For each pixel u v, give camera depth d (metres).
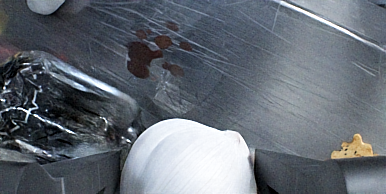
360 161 0.087
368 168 0.085
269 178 0.138
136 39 0.428
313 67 0.370
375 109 0.357
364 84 0.357
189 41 0.408
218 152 0.137
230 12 0.389
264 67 0.386
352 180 0.083
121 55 0.437
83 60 0.455
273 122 0.391
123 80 0.441
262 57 0.385
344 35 0.357
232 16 0.389
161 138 0.142
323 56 0.366
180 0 0.405
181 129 0.145
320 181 0.096
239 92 0.399
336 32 0.359
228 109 0.405
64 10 0.454
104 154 0.145
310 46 0.369
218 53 0.400
